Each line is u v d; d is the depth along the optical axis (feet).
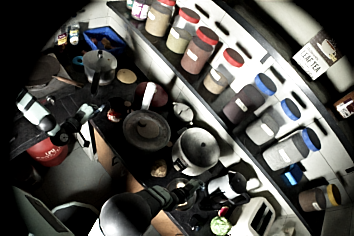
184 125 3.215
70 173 4.596
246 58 2.216
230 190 2.715
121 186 4.563
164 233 4.305
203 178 3.345
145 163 2.927
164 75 3.414
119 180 4.297
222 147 3.477
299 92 2.017
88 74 2.891
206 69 2.500
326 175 2.335
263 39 1.347
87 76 2.953
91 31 3.252
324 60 1.272
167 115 3.591
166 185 2.935
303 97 2.017
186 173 3.043
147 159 2.974
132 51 3.619
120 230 0.790
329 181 2.346
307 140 1.722
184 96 3.383
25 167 3.390
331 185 1.904
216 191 2.964
